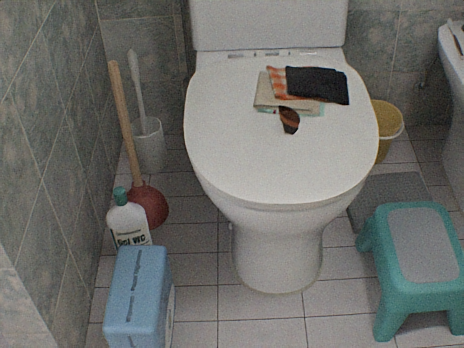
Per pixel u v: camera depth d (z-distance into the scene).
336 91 1.074
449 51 1.294
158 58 1.512
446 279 1.082
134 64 1.361
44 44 1.005
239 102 1.066
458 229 1.383
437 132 1.672
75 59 1.207
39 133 0.973
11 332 0.970
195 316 1.231
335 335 1.180
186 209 1.474
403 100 1.628
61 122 1.103
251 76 1.130
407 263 1.117
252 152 0.959
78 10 1.232
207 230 1.418
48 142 1.020
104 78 1.477
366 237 1.275
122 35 1.457
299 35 1.265
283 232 0.994
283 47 1.288
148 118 1.551
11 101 0.848
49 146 1.025
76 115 1.209
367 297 1.248
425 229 1.182
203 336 1.192
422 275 1.093
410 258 1.126
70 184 1.149
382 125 1.590
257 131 0.999
